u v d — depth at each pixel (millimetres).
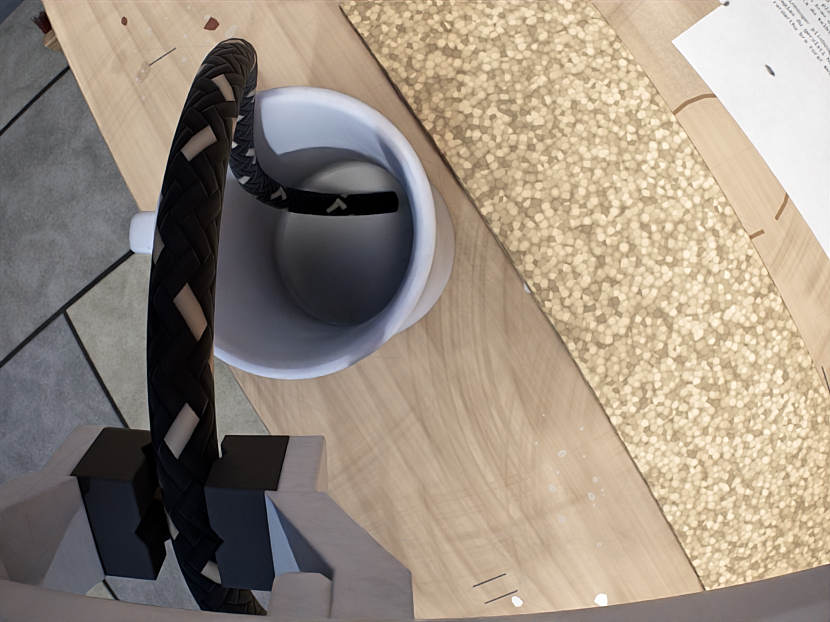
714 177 290
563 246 283
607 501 302
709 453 278
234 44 118
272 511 77
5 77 1273
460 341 307
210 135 93
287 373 193
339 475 317
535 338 303
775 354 272
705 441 278
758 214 288
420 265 188
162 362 82
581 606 305
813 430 270
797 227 285
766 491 274
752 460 275
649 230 278
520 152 283
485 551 310
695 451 278
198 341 84
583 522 303
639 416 281
